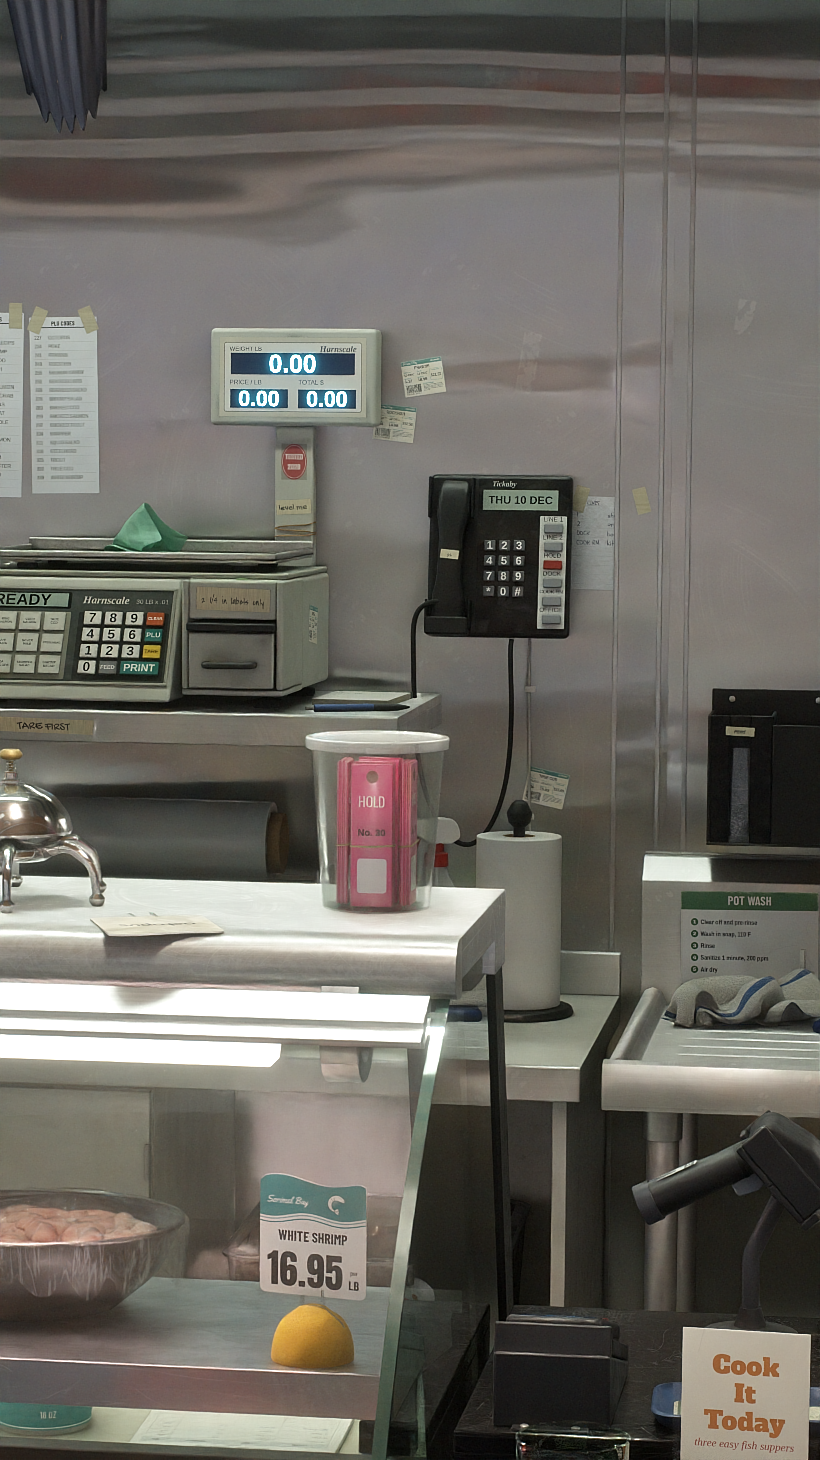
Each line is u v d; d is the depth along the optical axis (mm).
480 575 5042
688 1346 2750
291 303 5100
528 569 5033
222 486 5135
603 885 5102
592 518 5062
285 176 5087
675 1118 4514
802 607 5031
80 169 5127
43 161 5134
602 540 5062
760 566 5035
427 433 5087
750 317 5010
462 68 5039
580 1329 2822
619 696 5076
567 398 5055
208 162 5101
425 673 5114
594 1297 5014
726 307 5013
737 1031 4827
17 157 5139
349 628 5125
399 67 5052
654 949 5038
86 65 2851
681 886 5026
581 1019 4887
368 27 5053
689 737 5068
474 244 5056
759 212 4997
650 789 5080
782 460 5019
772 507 5026
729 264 5008
